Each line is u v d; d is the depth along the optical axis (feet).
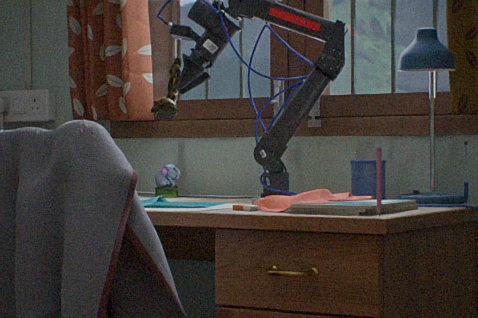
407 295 7.525
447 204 8.362
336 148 9.365
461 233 8.249
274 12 8.936
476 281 8.484
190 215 7.861
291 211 7.616
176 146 10.230
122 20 9.987
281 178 8.957
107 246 7.007
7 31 11.302
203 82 9.175
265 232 7.641
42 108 10.881
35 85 11.119
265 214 7.565
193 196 10.024
